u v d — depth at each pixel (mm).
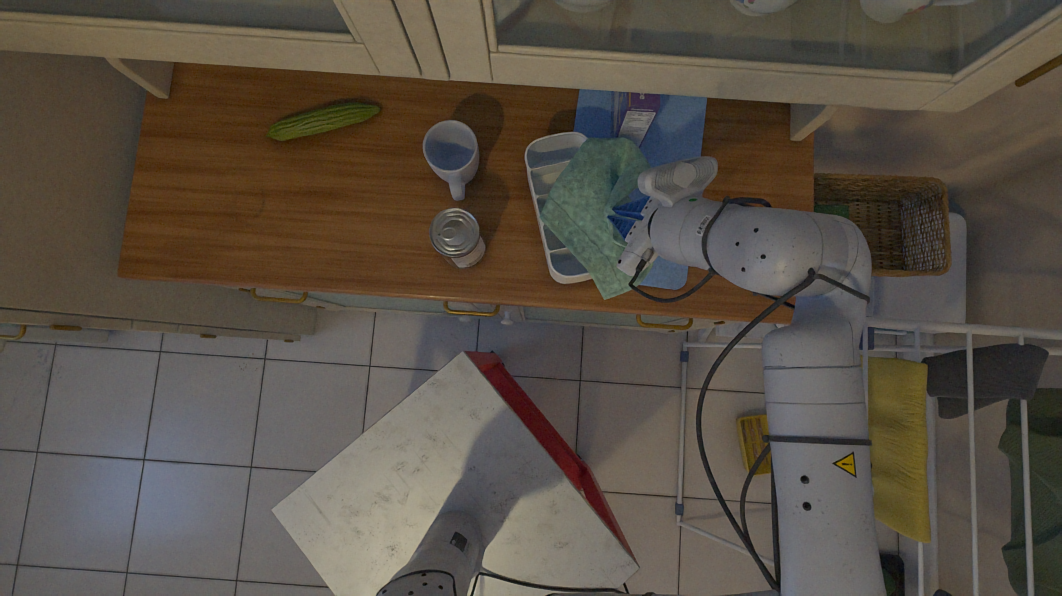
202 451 1693
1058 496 928
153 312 1004
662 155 890
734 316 862
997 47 447
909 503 786
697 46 543
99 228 869
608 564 852
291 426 1703
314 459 1691
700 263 507
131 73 822
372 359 1729
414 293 864
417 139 895
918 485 776
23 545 1658
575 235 774
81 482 1681
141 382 1718
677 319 1255
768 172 891
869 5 536
